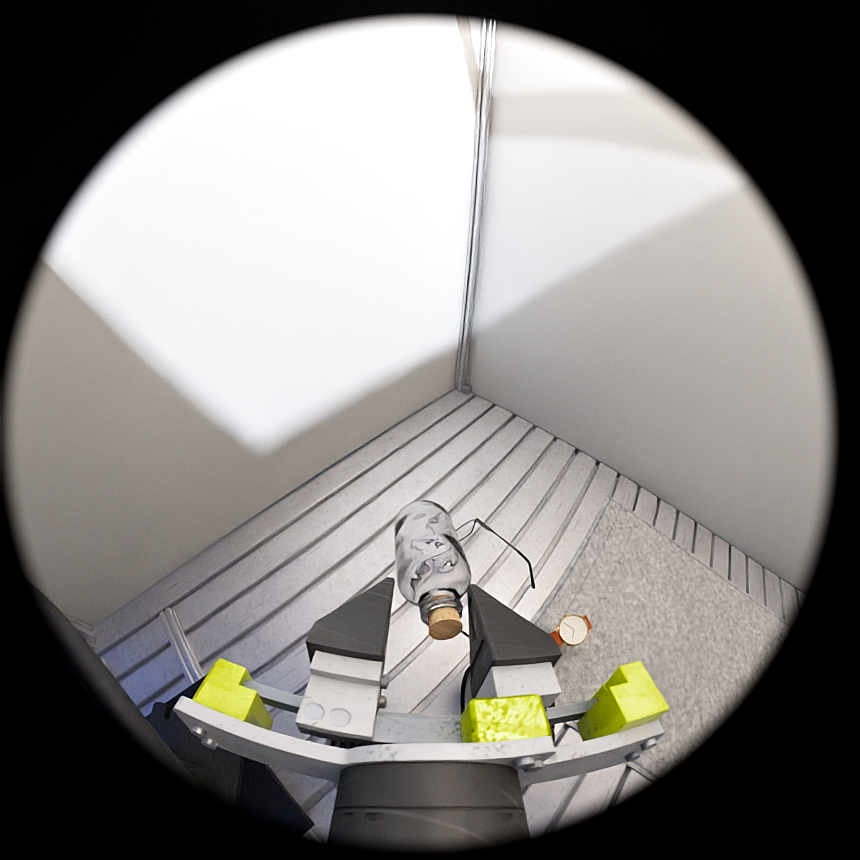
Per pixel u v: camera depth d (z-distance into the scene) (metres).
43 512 0.162
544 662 0.081
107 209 0.125
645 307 0.364
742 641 0.234
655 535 0.413
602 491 0.500
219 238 0.222
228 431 0.346
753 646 0.222
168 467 0.291
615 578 0.363
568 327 0.484
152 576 0.310
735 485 0.344
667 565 0.365
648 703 0.055
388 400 0.572
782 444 0.258
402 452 0.567
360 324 0.434
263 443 0.400
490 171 0.406
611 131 0.240
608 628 0.306
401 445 0.585
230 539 0.402
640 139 0.222
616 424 0.499
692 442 0.391
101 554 0.233
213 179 0.180
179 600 0.313
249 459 0.391
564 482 0.518
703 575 0.337
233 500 0.395
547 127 0.293
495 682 0.074
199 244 0.210
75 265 0.126
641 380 0.426
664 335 0.361
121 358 0.199
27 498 0.146
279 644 0.295
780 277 0.186
